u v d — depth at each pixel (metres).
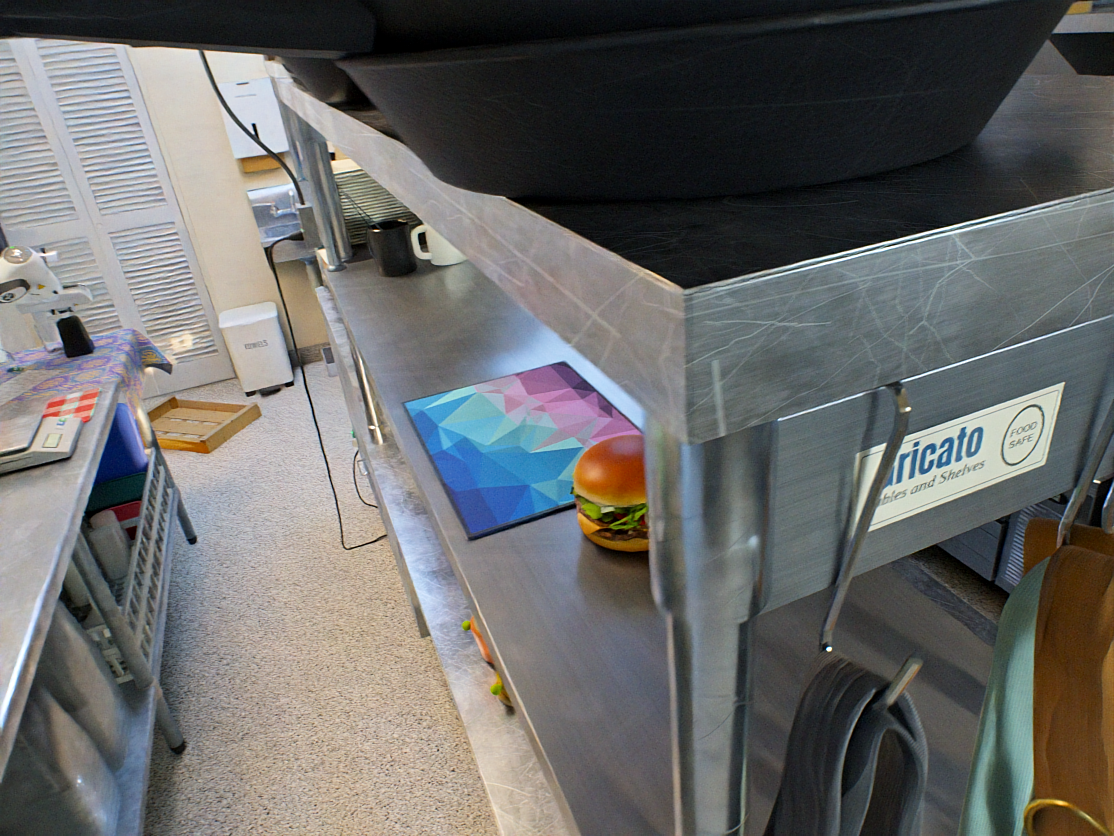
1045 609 0.280
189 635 2.527
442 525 0.724
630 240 0.188
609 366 0.201
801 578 0.233
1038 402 0.243
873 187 0.212
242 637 2.493
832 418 0.209
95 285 3.989
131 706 1.920
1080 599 0.269
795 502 0.218
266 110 3.845
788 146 0.203
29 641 1.248
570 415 0.890
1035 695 0.293
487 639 0.610
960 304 0.185
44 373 2.334
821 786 0.244
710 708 0.244
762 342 0.166
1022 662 0.299
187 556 2.927
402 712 2.153
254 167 3.987
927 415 0.225
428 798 1.904
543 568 0.653
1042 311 0.198
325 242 1.524
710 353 0.161
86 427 1.959
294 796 1.947
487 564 0.665
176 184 3.911
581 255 0.199
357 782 1.965
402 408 0.958
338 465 3.438
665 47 0.180
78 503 1.639
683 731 0.256
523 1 0.187
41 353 2.507
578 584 0.630
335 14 0.224
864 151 0.211
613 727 0.501
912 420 0.223
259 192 4.057
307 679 2.300
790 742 0.258
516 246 0.252
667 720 0.502
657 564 0.224
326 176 1.555
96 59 3.604
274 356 4.167
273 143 3.918
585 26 0.187
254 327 4.057
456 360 1.078
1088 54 2.228
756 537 0.209
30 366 2.406
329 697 2.229
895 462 0.227
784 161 0.207
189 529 2.957
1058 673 0.282
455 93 0.214
